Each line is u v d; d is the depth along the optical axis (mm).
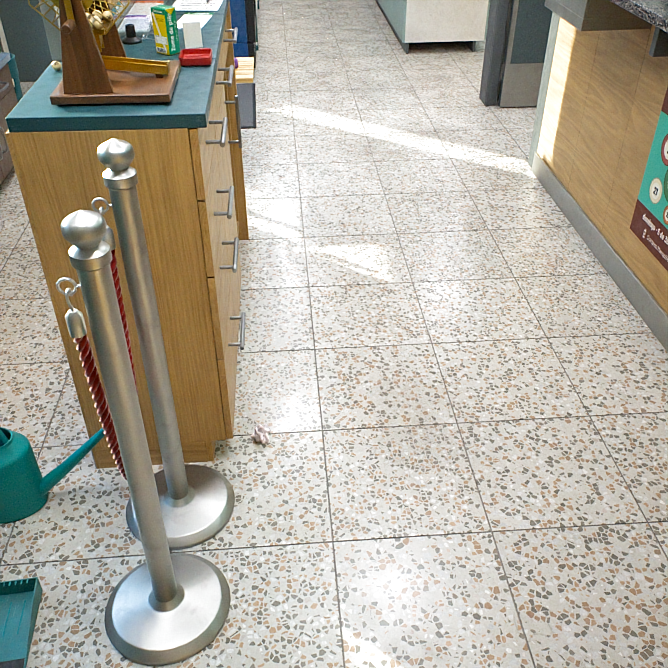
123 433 1320
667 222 2422
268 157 3832
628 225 2694
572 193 3195
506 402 2237
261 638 1603
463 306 2672
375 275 2853
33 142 1481
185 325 1765
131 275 1470
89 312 1172
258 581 1720
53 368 2381
